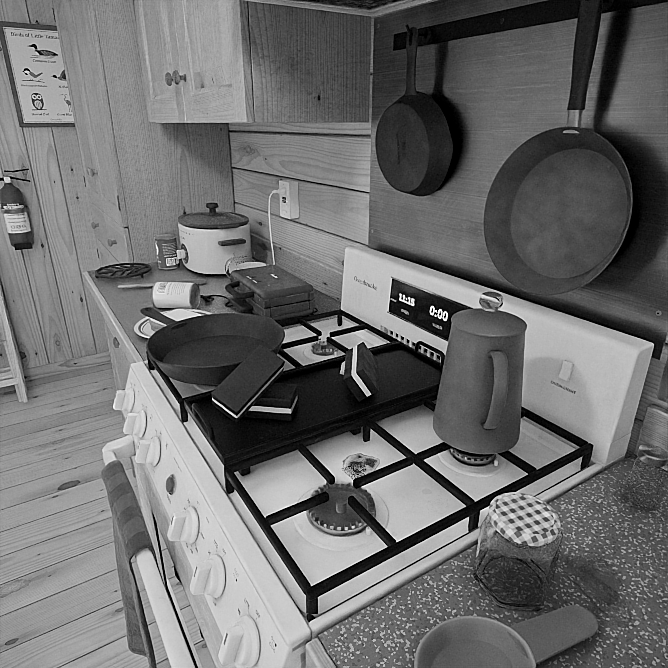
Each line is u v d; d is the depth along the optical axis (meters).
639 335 0.777
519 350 0.711
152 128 1.832
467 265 1.051
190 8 1.216
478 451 0.747
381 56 1.144
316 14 1.078
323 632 0.526
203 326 1.146
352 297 1.303
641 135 0.717
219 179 2.020
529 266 0.884
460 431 0.749
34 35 2.468
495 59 0.894
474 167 0.983
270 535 0.605
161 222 1.956
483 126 0.945
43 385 2.910
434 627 0.506
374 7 1.093
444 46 0.985
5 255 2.710
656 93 0.690
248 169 1.903
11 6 2.394
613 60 0.728
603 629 0.529
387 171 1.127
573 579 0.587
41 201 2.717
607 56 0.734
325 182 1.460
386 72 1.141
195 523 0.716
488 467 0.791
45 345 2.964
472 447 0.747
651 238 0.734
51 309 2.917
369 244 1.333
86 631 1.504
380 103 1.180
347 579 0.555
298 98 1.118
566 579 0.587
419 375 0.995
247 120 1.076
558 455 0.826
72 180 2.761
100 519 1.928
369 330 1.228
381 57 1.145
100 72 1.694
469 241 1.033
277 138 1.655
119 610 1.569
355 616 0.543
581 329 0.784
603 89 0.748
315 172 1.496
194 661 0.988
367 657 0.501
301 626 0.528
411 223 1.174
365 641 0.517
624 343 0.732
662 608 0.552
